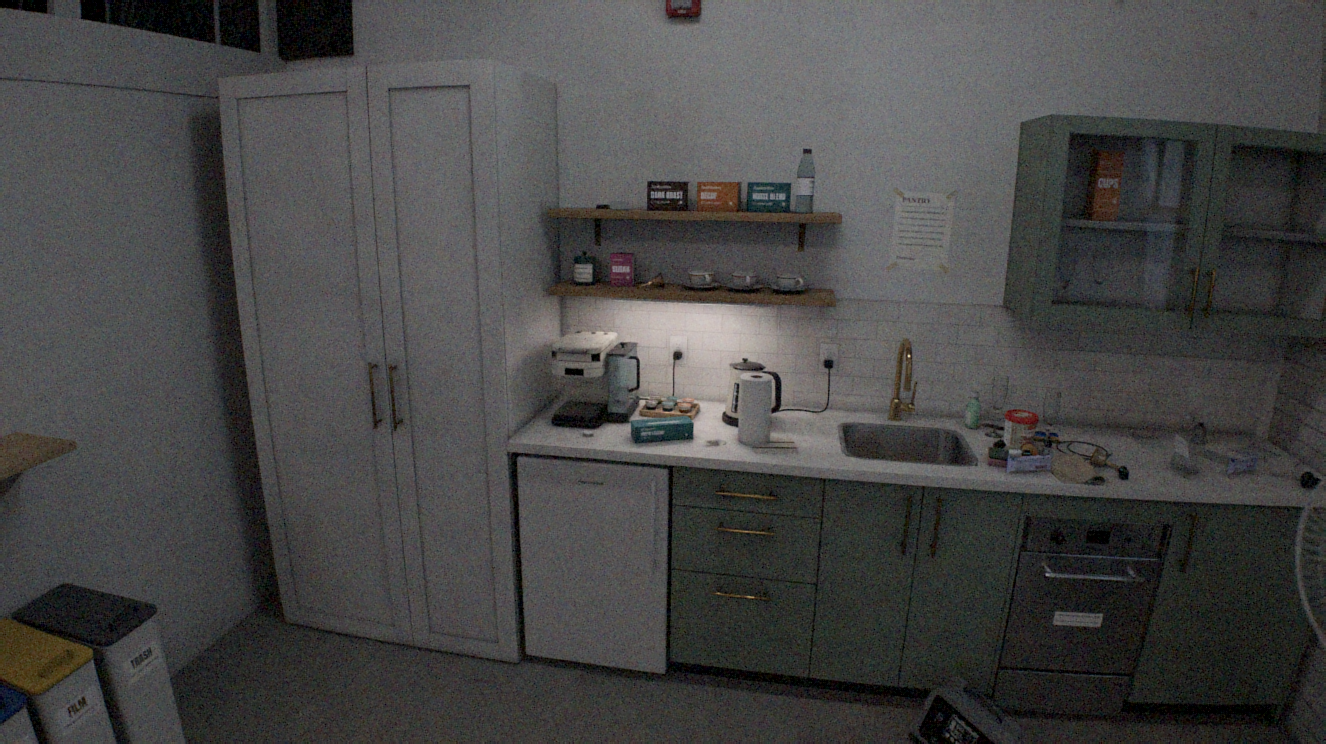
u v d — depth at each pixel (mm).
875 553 2288
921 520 2233
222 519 2721
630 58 2648
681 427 2439
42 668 1526
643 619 2507
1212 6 2223
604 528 2450
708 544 2392
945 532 2227
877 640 2359
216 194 2605
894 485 2223
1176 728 2231
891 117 2527
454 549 2580
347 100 2254
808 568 2344
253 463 2893
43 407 1944
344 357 2478
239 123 2347
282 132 2324
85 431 2096
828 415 2730
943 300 2641
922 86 2482
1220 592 2100
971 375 2674
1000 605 2250
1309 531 2000
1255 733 2153
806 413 2751
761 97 2594
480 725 2329
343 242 2375
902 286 2658
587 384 2704
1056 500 2137
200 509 2604
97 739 1655
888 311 2677
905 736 2287
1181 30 2265
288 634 2763
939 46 2439
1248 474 2137
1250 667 2135
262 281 2472
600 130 2732
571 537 2483
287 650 2663
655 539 2423
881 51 2480
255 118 2331
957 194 2545
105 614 1814
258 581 2936
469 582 2602
